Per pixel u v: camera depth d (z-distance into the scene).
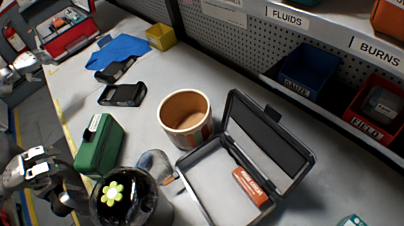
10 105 2.425
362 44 0.220
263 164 0.472
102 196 0.338
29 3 1.896
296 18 0.271
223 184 0.533
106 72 0.923
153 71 0.906
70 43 1.099
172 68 0.896
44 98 2.454
